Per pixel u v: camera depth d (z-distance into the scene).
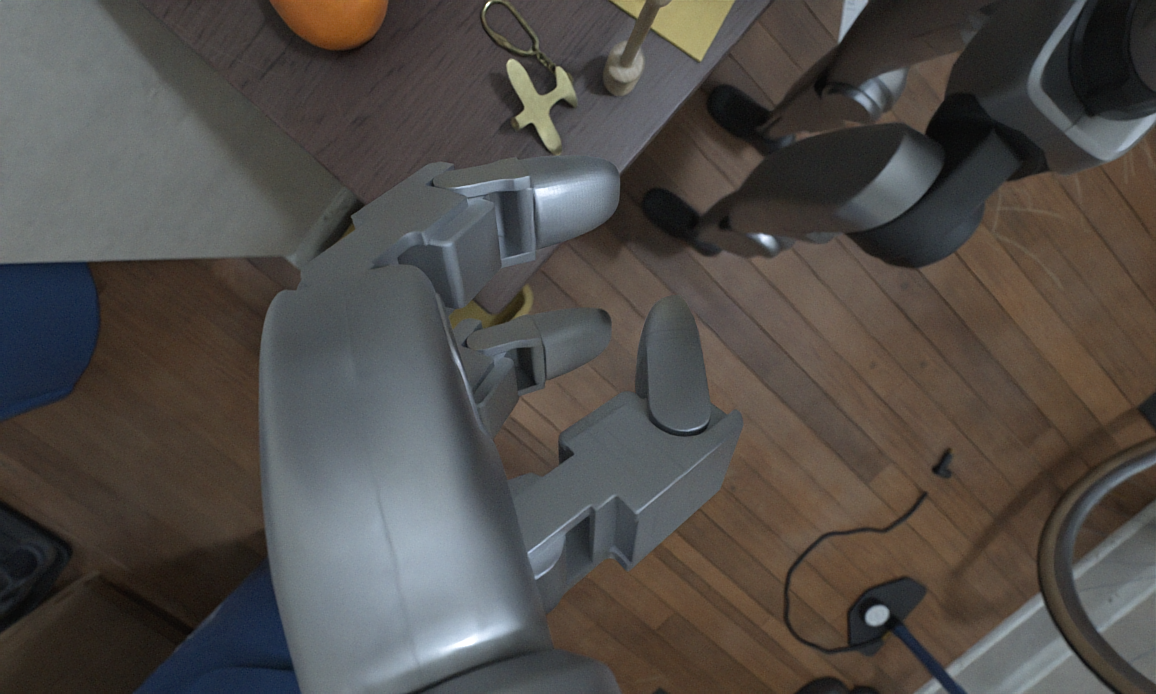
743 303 1.132
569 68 0.290
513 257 0.149
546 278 1.106
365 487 0.073
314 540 0.070
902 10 0.512
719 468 0.115
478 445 0.084
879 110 0.685
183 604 1.269
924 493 1.244
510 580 0.074
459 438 0.081
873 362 1.174
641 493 0.097
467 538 0.074
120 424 1.154
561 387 1.166
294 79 0.287
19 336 0.915
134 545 1.227
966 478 1.253
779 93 1.032
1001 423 1.221
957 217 0.404
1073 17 0.323
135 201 0.530
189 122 0.513
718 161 1.059
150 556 1.235
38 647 1.038
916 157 0.397
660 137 1.045
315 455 0.074
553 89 0.282
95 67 0.394
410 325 0.090
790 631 1.335
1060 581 1.062
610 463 0.102
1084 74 0.326
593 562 0.111
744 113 0.999
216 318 1.104
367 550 0.070
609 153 0.301
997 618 1.355
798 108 0.808
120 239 0.552
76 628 1.107
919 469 1.243
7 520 1.192
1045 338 1.173
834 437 1.216
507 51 0.287
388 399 0.080
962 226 0.416
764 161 0.586
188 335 1.111
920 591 1.313
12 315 0.897
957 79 0.394
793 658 1.366
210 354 1.122
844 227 0.448
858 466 1.236
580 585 1.292
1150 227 1.120
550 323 0.182
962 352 1.176
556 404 1.175
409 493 0.074
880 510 1.267
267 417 0.078
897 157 0.398
